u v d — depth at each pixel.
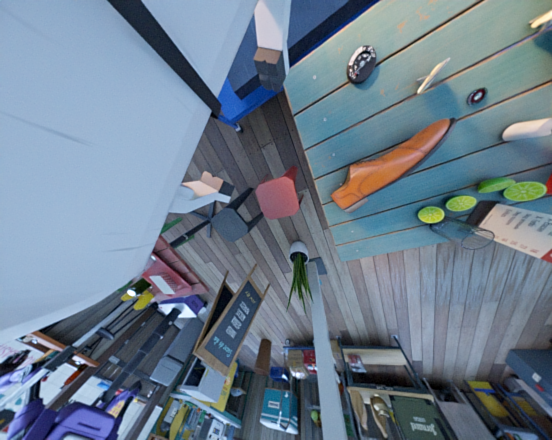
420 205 0.400
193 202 0.066
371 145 0.355
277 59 0.075
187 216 1.524
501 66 0.263
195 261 1.871
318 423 2.400
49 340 1.478
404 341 1.882
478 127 0.306
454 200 0.358
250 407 3.071
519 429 1.644
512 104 0.282
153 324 2.596
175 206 0.058
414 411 1.346
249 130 1.026
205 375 1.915
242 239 1.545
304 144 0.380
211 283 2.049
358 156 0.371
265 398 2.752
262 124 0.994
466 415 1.849
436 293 1.417
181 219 1.538
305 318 2.043
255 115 0.976
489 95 0.282
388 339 1.924
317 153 0.385
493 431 1.813
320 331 0.879
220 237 1.584
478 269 1.216
